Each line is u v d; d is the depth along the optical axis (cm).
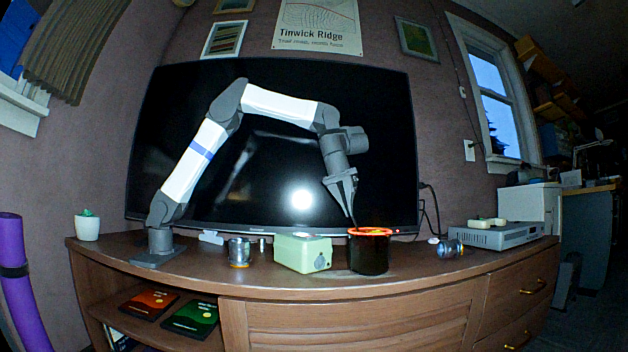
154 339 27.6
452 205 85.1
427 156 86.6
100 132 47.5
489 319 33.4
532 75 118.2
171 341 29.5
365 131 59.8
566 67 123.9
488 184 90.0
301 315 29.6
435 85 93.6
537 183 62.9
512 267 36.1
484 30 111.6
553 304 54.9
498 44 115.4
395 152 60.1
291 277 36.1
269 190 54.0
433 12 105.7
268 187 54.1
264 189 53.9
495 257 38.7
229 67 57.5
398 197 58.2
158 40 69.8
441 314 33.4
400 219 57.4
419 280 33.6
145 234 53.1
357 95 61.2
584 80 120.4
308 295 31.0
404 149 60.6
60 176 29.3
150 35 62.5
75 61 23.2
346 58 88.7
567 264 54.4
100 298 30.7
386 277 36.1
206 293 59.8
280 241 44.6
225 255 46.8
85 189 41.2
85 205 40.8
